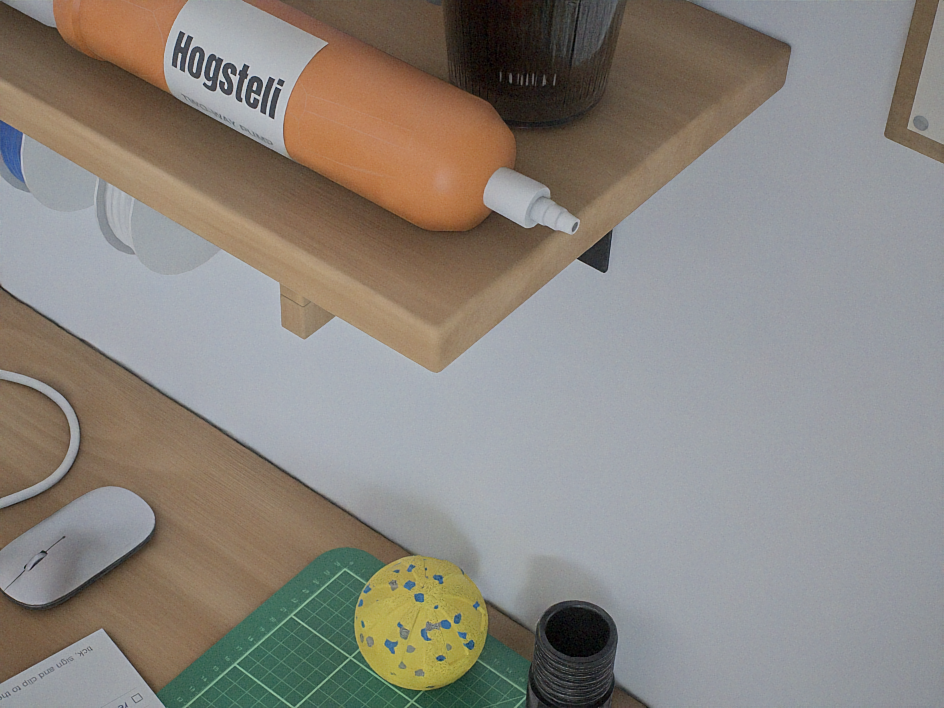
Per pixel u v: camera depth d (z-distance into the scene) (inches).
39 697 41.88
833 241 31.37
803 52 29.59
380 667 41.15
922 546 34.00
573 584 42.15
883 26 28.32
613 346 36.64
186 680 42.47
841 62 29.21
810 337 32.96
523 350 38.62
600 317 36.42
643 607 40.84
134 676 42.42
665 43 29.33
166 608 44.15
